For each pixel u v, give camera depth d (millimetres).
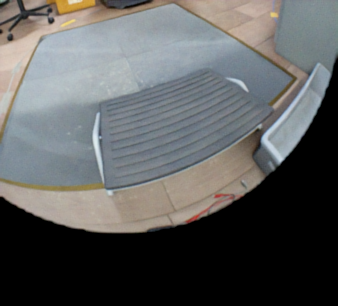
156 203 199
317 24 298
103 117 398
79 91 595
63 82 655
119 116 388
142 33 940
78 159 338
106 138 320
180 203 182
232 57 589
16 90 625
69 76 689
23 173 274
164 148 260
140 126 337
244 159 229
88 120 465
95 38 984
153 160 237
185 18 1006
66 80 666
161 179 252
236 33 730
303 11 365
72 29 1170
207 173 240
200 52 675
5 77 723
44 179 270
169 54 714
